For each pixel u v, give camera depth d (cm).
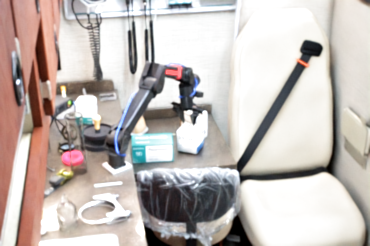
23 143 111.5
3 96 56.1
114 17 267.3
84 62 274.6
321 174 287.2
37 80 112.8
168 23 273.0
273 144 284.1
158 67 220.8
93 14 262.8
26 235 83.5
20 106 68.0
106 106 264.4
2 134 53.5
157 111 290.7
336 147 295.9
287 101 280.1
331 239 251.5
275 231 250.6
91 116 244.8
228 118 282.7
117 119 251.9
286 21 267.0
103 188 202.1
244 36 266.5
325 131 284.8
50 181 201.1
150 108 290.4
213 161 253.0
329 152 288.3
